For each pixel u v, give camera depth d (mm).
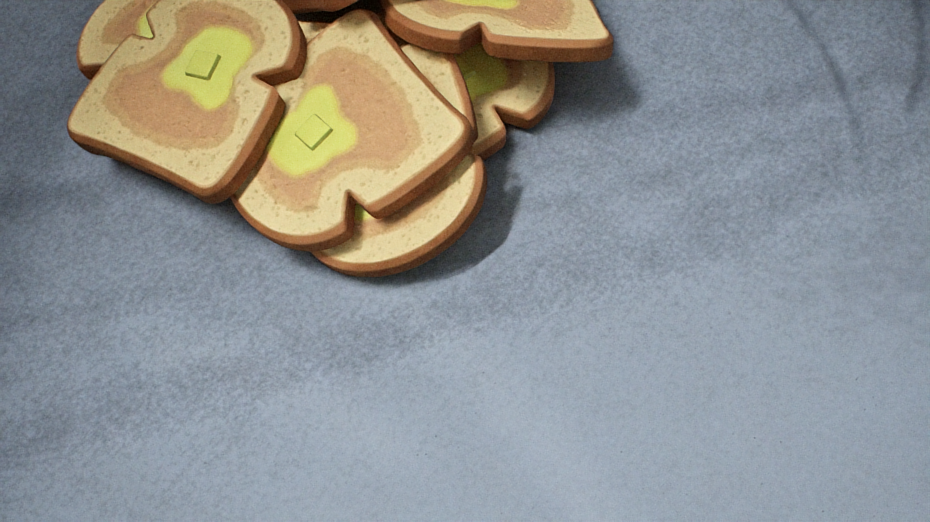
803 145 530
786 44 557
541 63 539
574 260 508
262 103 491
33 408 488
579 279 504
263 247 519
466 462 468
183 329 502
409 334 496
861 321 488
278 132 499
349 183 483
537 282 504
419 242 486
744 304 494
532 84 534
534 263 508
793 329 488
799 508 452
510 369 486
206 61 502
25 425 485
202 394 487
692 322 492
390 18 502
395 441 474
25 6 592
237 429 479
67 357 499
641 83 550
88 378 494
